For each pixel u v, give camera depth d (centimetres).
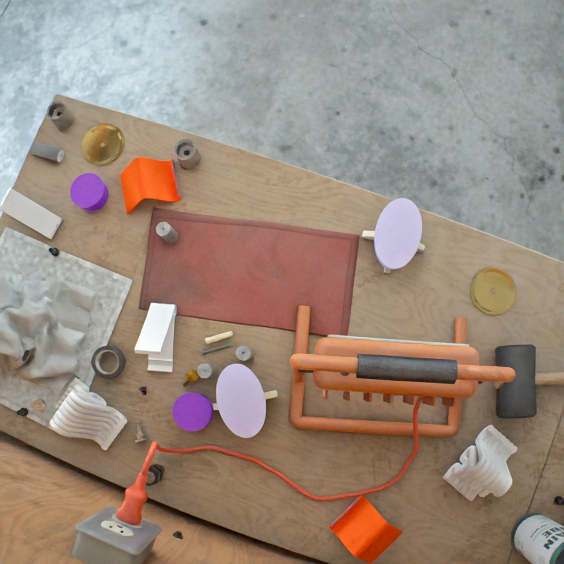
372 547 79.7
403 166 187.2
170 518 82.9
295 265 89.5
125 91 192.6
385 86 191.4
